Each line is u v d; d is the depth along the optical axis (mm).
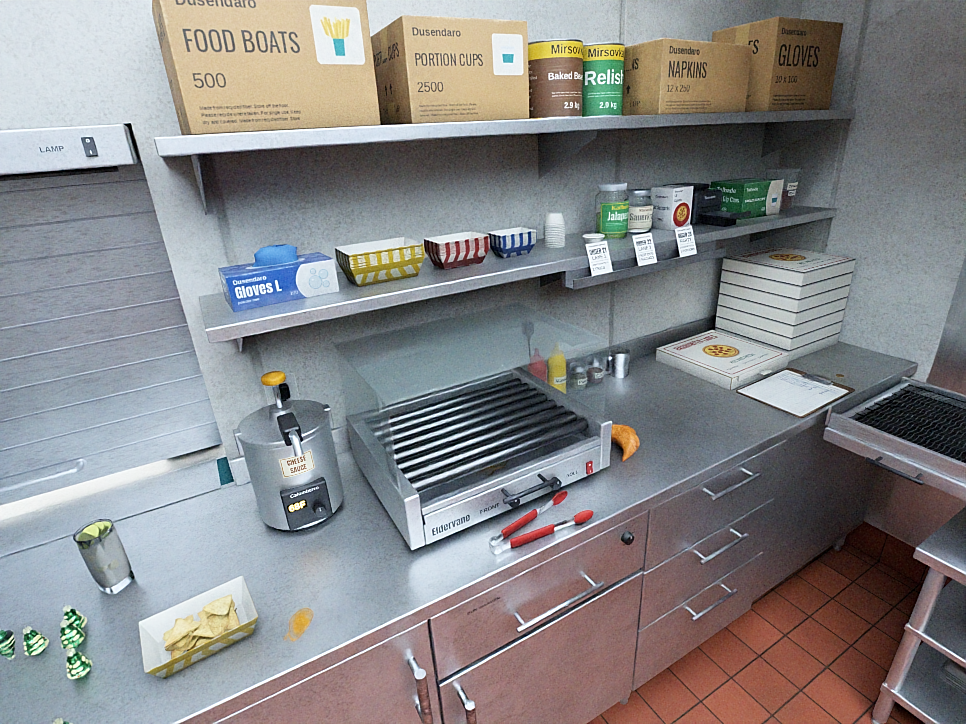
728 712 1637
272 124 950
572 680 1364
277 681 883
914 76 1675
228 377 1322
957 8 1540
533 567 1134
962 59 1561
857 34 1784
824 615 1940
